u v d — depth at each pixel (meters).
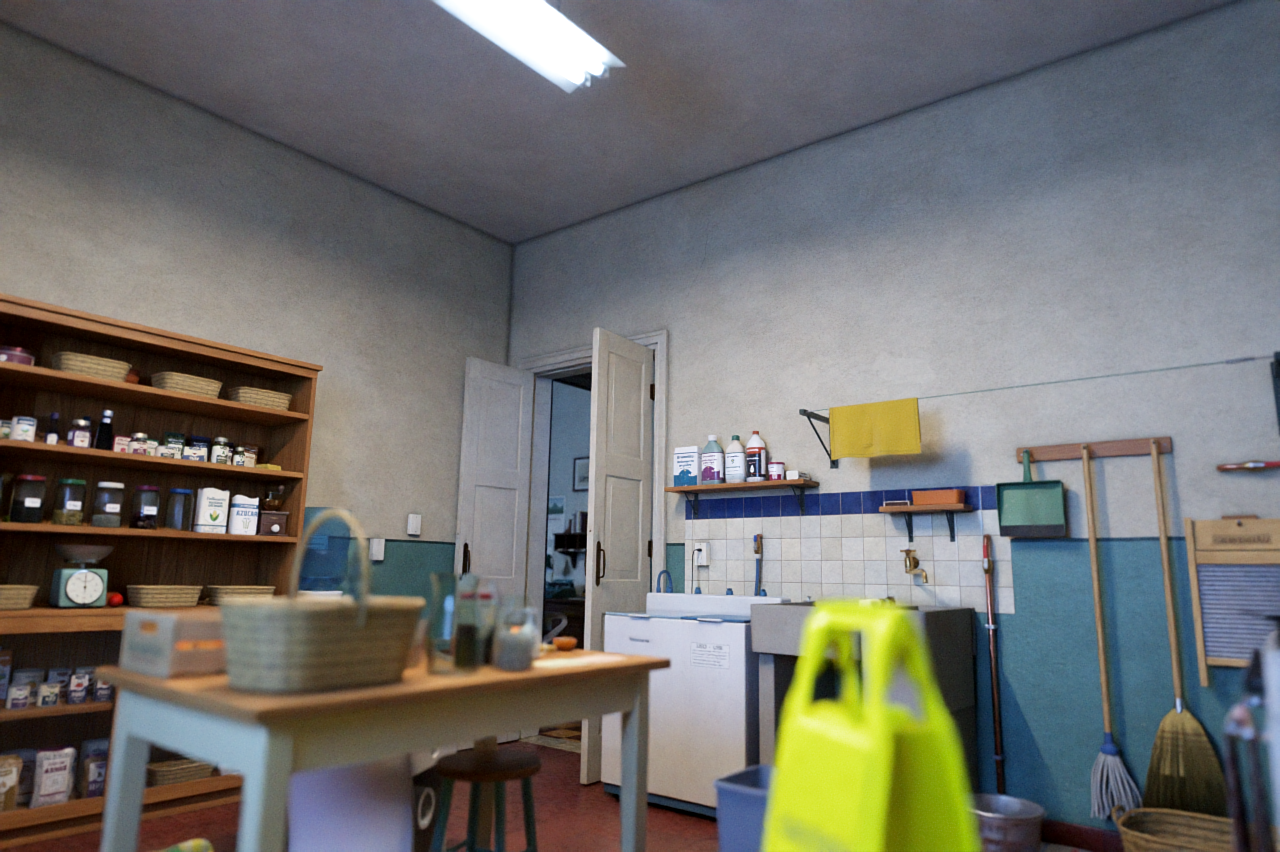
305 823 2.604
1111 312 3.185
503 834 2.177
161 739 1.660
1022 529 3.198
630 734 2.206
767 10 3.188
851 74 3.586
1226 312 2.947
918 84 3.649
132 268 3.625
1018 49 3.390
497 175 4.568
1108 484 3.099
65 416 3.342
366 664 1.611
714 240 4.473
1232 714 1.486
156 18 3.288
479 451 4.814
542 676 1.884
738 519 4.097
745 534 4.058
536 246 5.396
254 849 1.374
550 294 5.236
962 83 3.634
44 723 3.176
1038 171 3.444
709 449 4.124
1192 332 3.004
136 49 3.489
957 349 3.543
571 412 8.230
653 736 3.506
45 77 3.424
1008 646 3.229
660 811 3.416
